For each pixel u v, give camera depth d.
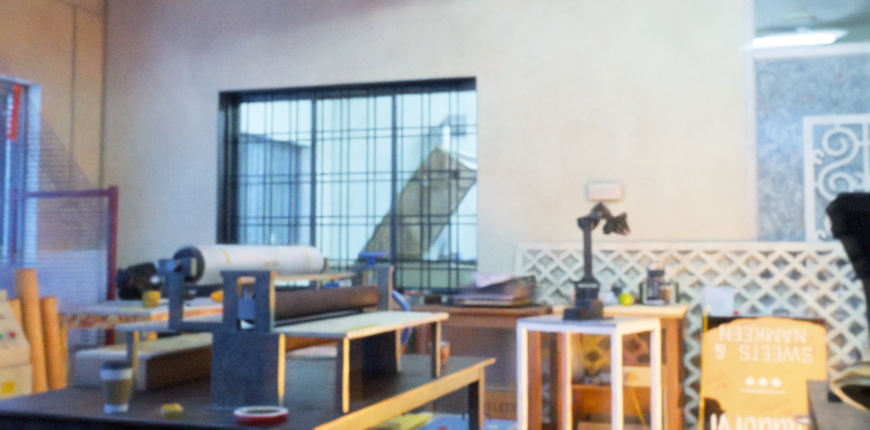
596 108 5.410
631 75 5.358
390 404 2.348
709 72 5.221
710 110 5.206
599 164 5.385
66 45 6.184
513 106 5.569
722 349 4.649
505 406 4.811
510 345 5.486
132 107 6.431
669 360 4.556
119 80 6.479
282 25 6.099
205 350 2.652
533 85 5.538
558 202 5.447
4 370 3.460
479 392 3.068
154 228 6.315
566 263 5.411
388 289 2.753
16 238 5.466
